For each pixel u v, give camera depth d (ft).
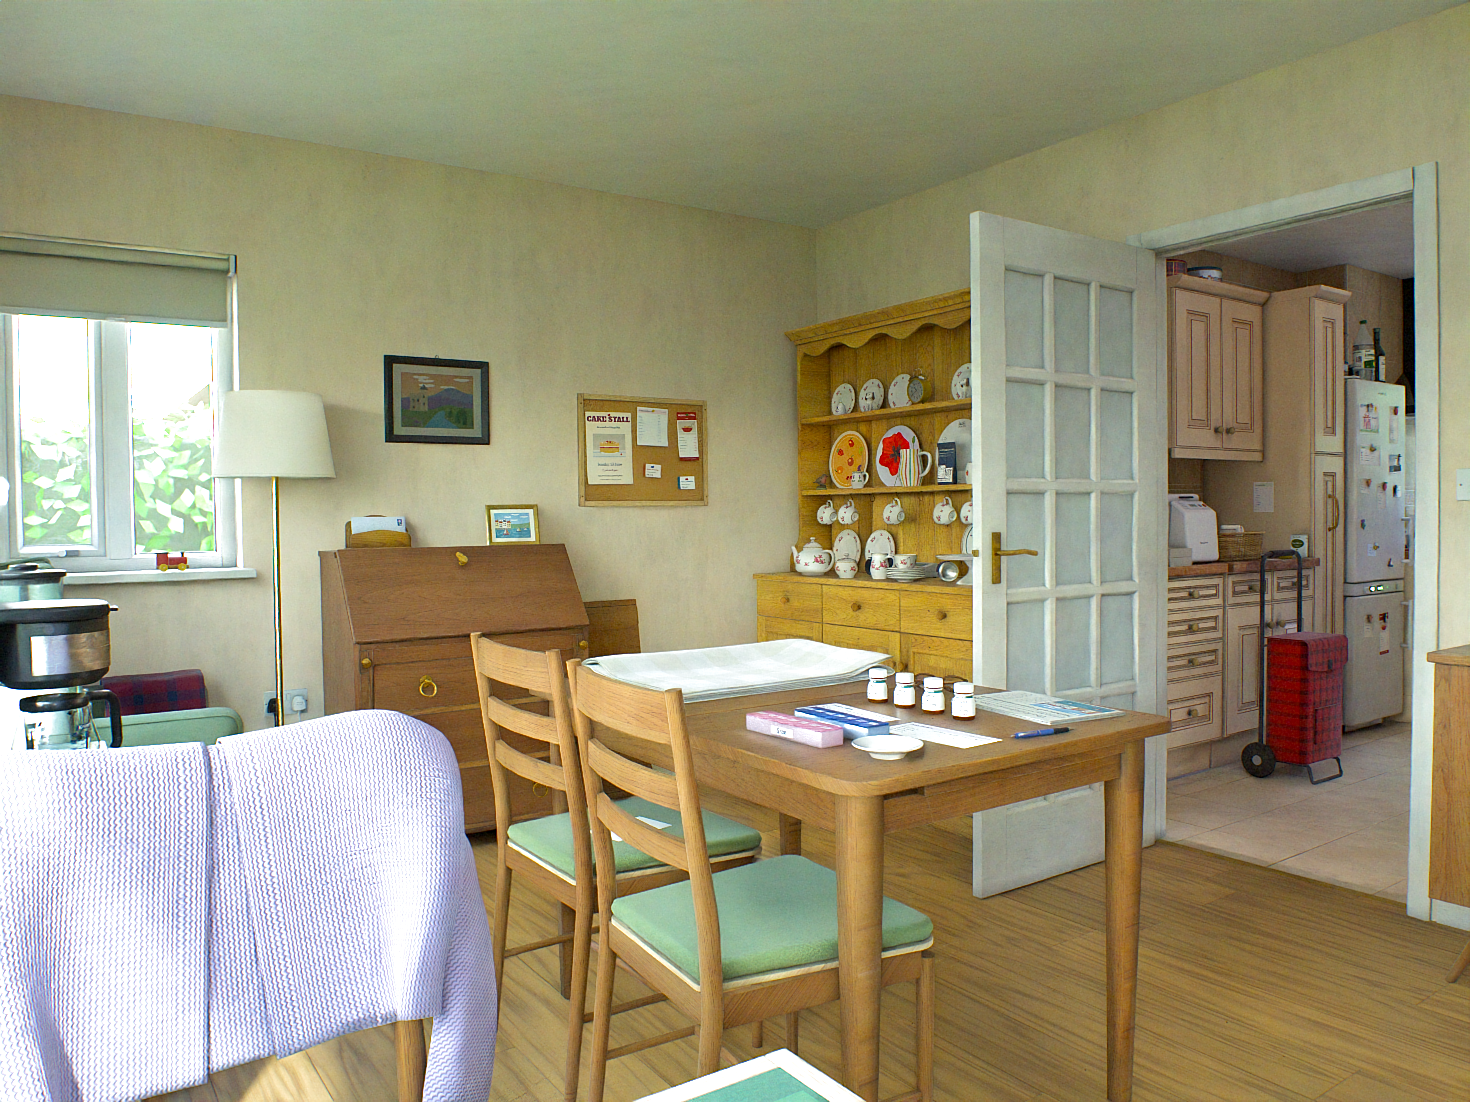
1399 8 9.072
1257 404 16.852
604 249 14.433
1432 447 9.280
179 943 3.386
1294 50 9.983
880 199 14.928
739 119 11.822
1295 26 9.472
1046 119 11.861
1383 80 9.545
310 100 11.022
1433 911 9.392
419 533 13.091
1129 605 11.507
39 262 10.879
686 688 7.426
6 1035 2.910
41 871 3.105
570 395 14.196
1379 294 19.516
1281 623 15.676
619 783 5.563
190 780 3.447
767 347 15.988
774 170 13.618
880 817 5.332
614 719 5.452
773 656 8.839
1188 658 14.513
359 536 12.171
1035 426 10.591
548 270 13.980
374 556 11.880
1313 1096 6.600
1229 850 11.568
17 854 3.052
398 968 3.696
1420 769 9.433
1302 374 16.415
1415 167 9.318
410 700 11.574
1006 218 10.233
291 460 10.913
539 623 12.395
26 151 10.665
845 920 5.352
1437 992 7.973
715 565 15.541
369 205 12.659
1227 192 10.874
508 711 7.130
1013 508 10.431
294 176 12.168
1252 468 17.150
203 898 3.441
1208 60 10.243
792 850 9.406
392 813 3.755
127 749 3.382
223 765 3.539
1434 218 9.193
